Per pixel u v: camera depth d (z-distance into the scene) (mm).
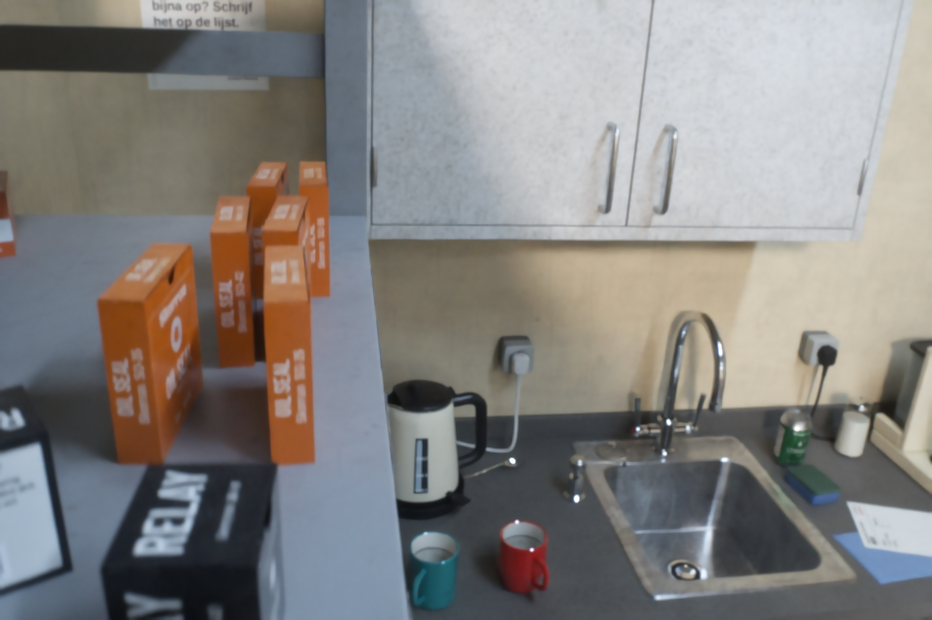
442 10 1115
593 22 1153
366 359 481
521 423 1745
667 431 1697
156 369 354
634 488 1699
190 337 412
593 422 1772
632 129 1221
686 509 1737
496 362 1700
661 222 1286
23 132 1175
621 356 1741
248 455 377
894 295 1791
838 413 1869
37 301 540
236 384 443
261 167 591
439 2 1111
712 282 1707
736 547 1699
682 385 1793
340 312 549
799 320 1776
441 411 1434
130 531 225
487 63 1152
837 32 1212
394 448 1450
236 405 421
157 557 215
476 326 1662
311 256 562
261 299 564
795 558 1493
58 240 668
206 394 430
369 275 623
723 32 1186
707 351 1770
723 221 1302
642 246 1651
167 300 369
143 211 1472
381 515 339
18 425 274
